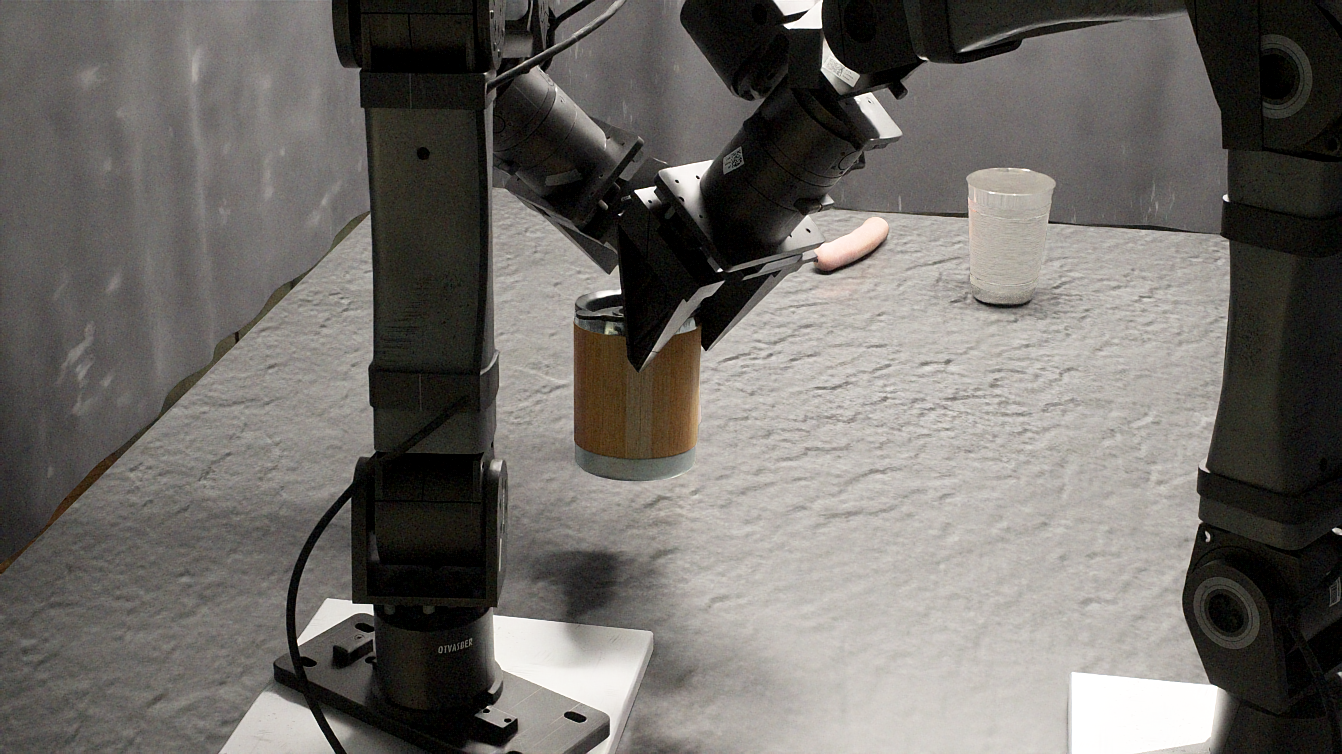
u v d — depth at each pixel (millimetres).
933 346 1597
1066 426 1454
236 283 1608
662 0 1874
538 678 1102
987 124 1875
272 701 1078
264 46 1635
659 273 1131
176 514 1315
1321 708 958
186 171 1486
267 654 1151
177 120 1466
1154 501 1341
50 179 1281
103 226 1358
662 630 1180
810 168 1097
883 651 1158
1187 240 1844
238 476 1369
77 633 1170
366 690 1071
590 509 1326
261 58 1632
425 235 994
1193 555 967
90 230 1341
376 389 1006
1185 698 1086
